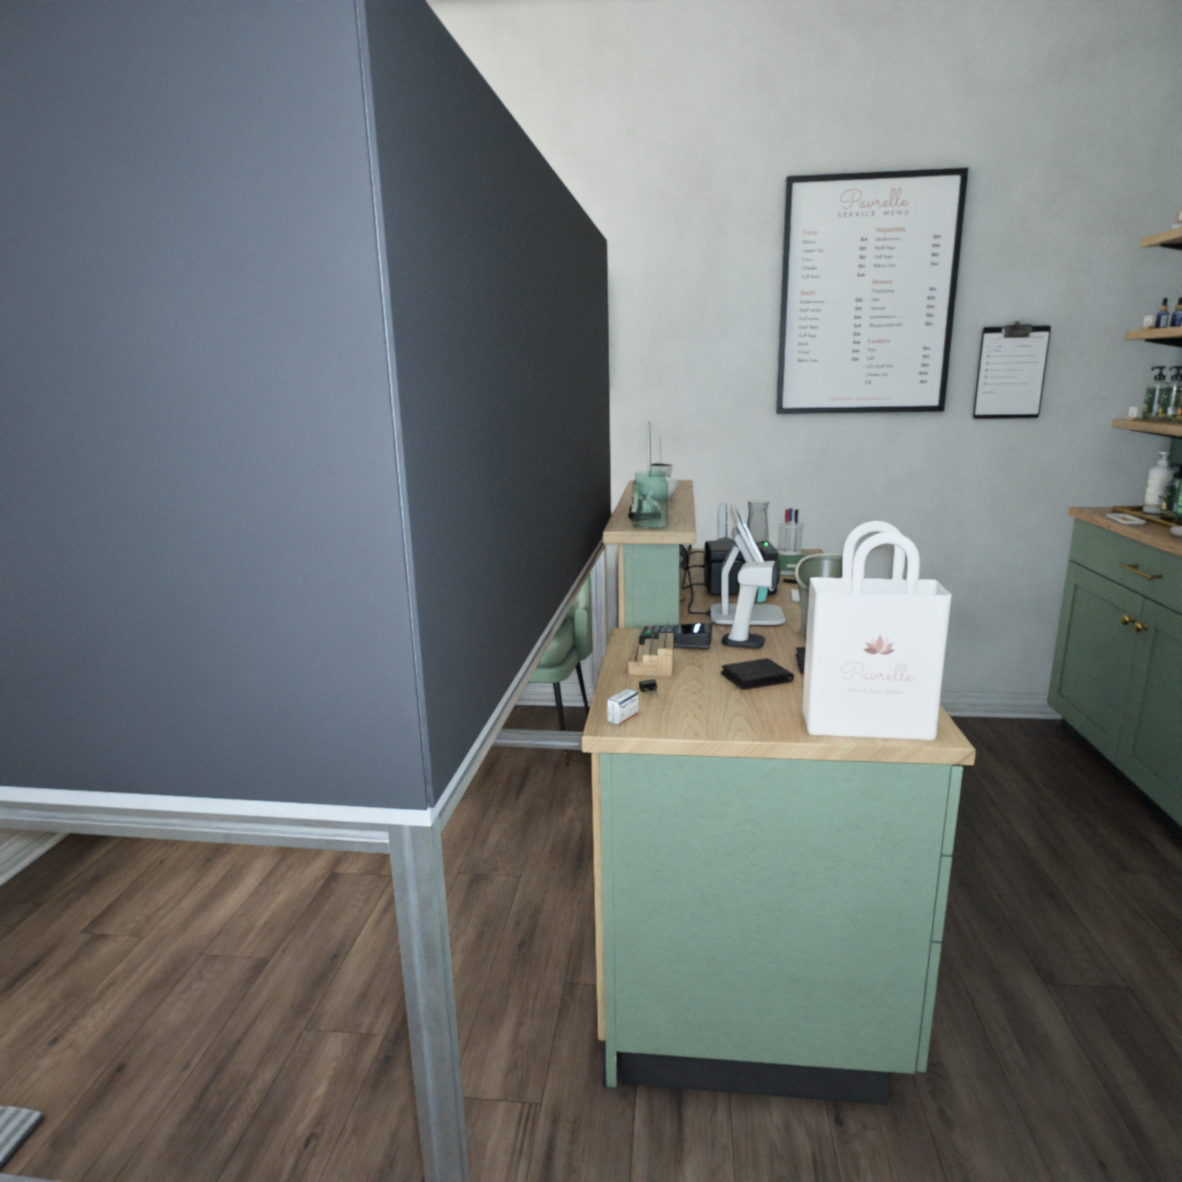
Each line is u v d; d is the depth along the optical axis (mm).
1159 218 2621
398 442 723
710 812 1352
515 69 2708
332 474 734
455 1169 983
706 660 1680
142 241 698
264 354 711
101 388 741
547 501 1397
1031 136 2596
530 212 1223
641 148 2733
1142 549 2407
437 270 808
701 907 1407
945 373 2806
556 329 1452
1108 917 1988
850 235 2727
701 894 1399
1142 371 2754
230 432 736
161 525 773
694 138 2706
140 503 769
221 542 769
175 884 2196
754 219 2755
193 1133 1467
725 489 3026
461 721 917
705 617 1973
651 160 2740
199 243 691
